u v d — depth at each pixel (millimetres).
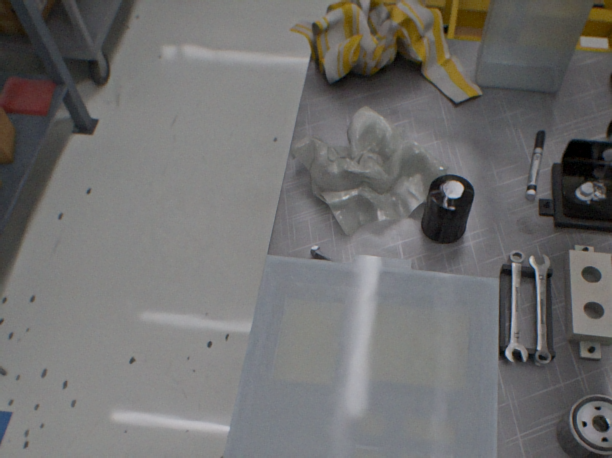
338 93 970
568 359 766
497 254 835
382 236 847
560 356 768
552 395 744
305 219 859
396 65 999
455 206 775
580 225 846
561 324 788
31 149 1844
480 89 976
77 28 1962
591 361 765
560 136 932
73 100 2023
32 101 1922
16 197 1769
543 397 743
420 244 842
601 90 977
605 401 685
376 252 835
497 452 712
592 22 1514
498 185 889
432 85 979
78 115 2084
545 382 752
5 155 1789
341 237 846
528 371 758
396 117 947
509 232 852
